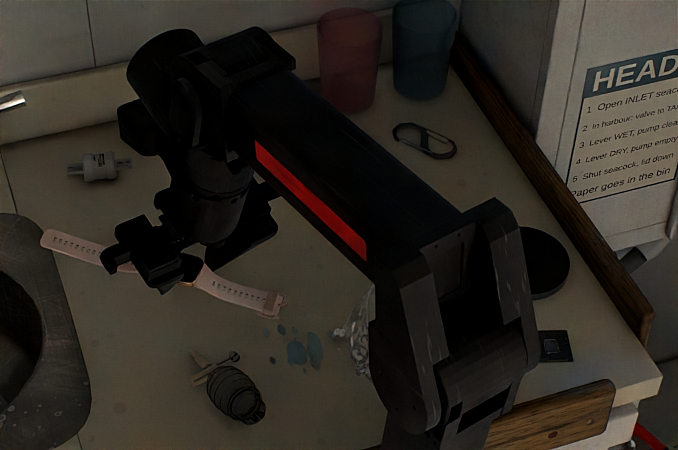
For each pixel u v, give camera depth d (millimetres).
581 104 1380
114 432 1133
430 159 1392
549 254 1280
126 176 1363
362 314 1165
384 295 718
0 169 1367
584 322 1234
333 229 781
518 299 749
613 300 1252
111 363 1187
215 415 1148
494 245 729
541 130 1387
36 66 1357
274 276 1267
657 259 1991
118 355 1193
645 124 1439
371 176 768
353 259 772
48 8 1315
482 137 1419
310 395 1166
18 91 1280
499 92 1432
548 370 1192
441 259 732
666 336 2149
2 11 1299
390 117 1440
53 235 1099
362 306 1173
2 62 1339
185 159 938
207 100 854
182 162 945
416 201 750
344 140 795
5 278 1267
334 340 1211
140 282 1258
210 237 994
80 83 1374
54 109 1385
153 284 994
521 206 1344
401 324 715
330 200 766
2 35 1317
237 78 840
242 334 1214
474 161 1392
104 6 1337
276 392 1167
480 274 770
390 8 1467
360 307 1178
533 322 760
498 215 732
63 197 1339
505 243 733
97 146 1396
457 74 1498
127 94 1405
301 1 1421
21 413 1143
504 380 758
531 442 1151
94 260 1093
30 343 1292
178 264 1003
